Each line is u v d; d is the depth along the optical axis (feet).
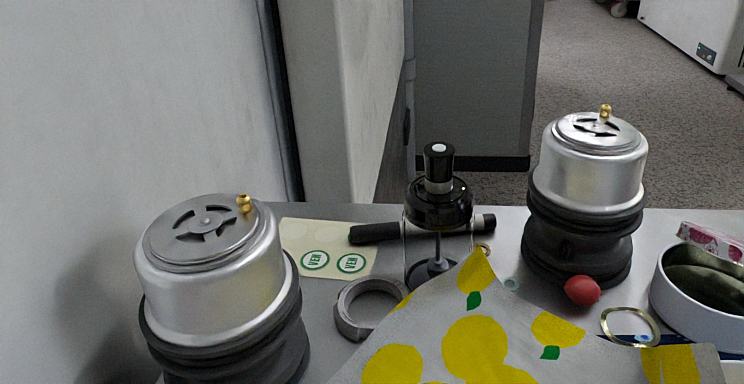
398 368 1.056
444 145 1.117
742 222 1.494
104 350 0.988
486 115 6.148
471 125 6.224
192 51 1.320
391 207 1.595
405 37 5.430
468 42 5.733
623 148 1.126
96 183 0.958
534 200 1.281
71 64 0.891
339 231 1.487
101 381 0.982
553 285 1.275
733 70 9.016
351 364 1.064
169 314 0.828
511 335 1.130
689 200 5.825
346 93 1.970
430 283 1.165
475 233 1.470
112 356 1.013
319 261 1.366
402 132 4.946
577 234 1.184
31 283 0.812
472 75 5.917
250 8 1.719
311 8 1.799
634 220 1.205
